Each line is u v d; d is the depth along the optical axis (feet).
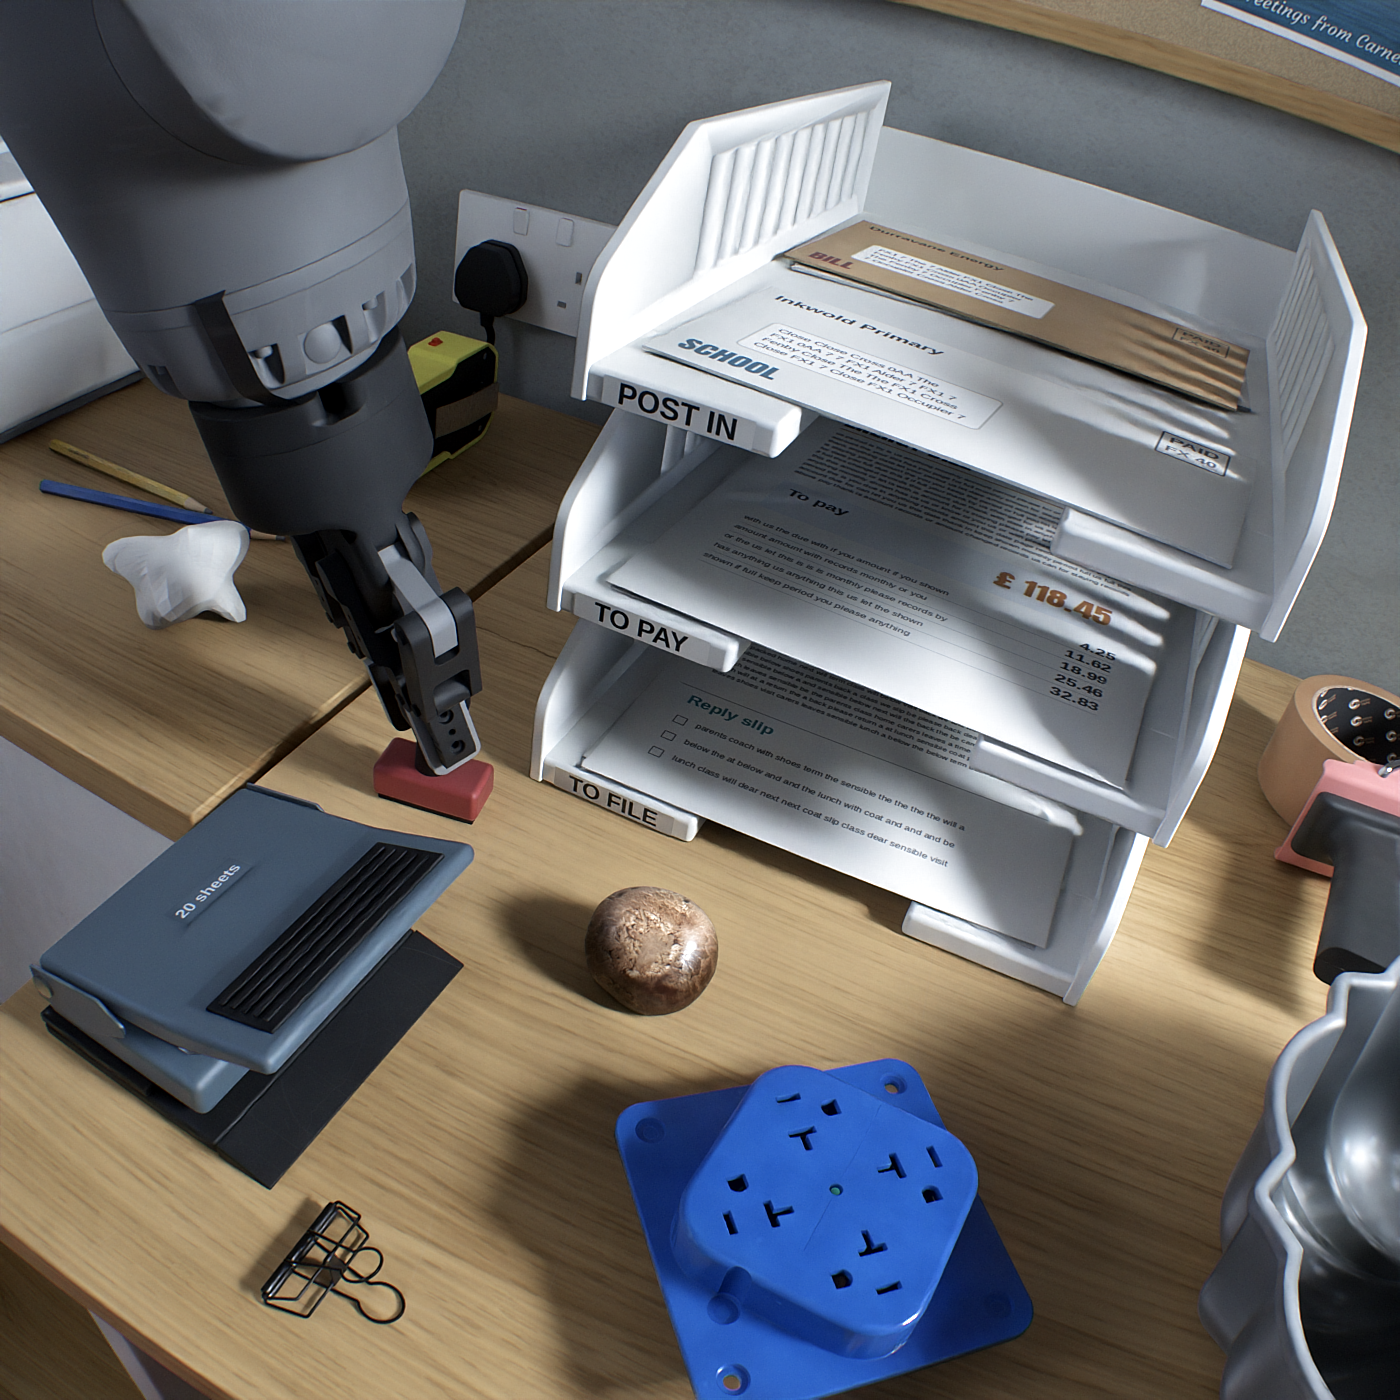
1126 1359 1.118
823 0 2.114
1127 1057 1.468
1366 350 2.031
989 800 1.771
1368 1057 1.299
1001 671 1.506
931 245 2.003
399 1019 1.336
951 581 1.674
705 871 1.633
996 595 1.664
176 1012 1.078
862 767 1.788
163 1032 1.074
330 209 1.010
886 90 2.040
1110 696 1.500
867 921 1.604
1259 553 1.247
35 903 2.109
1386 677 2.321
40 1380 2.779
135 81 0.780
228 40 0.758
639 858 1.632
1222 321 2.025
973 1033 1.470
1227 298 2.001
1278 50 1.804
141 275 0.981
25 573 1.912
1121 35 1.887
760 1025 1.432
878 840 1.662
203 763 1.626
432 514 2.282
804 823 1.667
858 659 1.474
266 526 1.225
